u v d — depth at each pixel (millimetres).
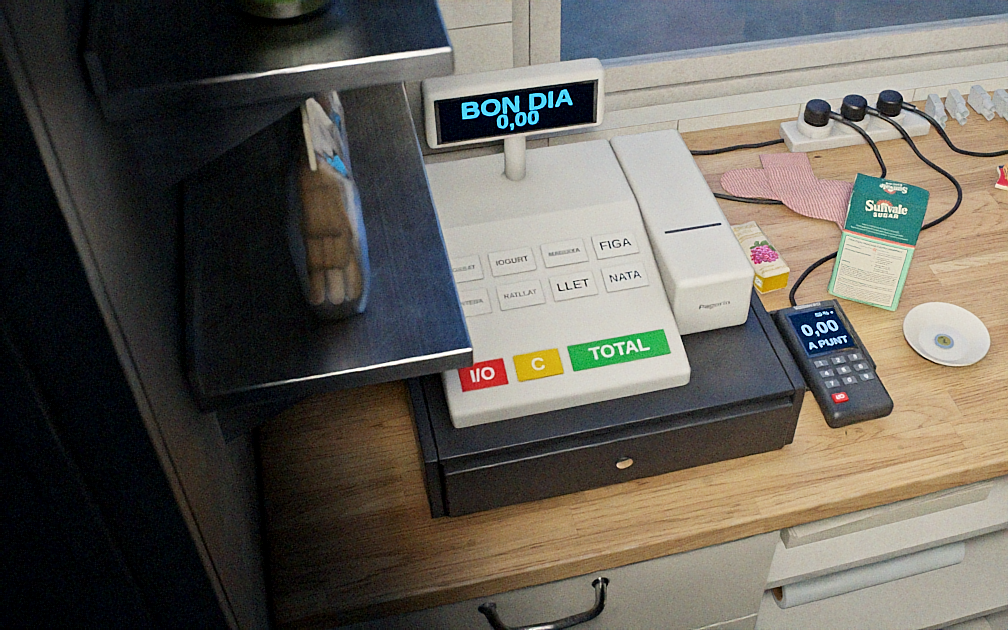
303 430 1260
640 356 1176
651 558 1193
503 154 1329
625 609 1296
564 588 1226
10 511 678
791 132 1666
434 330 913
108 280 615
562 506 1200
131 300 671
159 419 695
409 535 1166
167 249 867
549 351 1167
